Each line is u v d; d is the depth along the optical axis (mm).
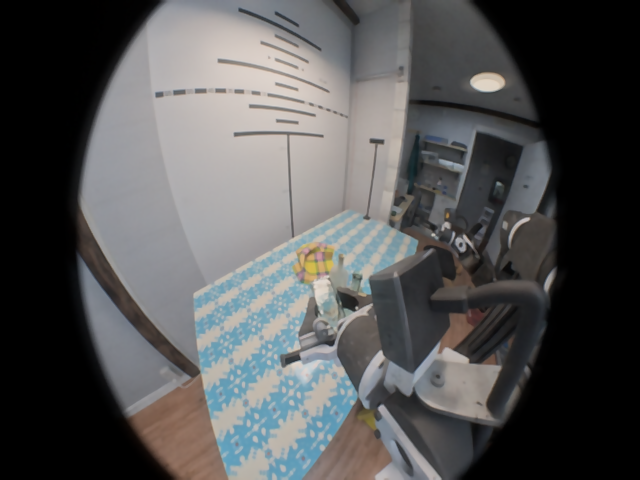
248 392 274
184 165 457
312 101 841
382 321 60
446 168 1878
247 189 740
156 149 345
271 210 910
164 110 318
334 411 256
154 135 322
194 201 539
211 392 248
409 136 2430
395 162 1013
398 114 863
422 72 1206
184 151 438
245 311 477
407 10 480
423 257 58
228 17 324
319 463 443
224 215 682
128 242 326
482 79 701
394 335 52
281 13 454
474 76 780
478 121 1328
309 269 673
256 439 193
